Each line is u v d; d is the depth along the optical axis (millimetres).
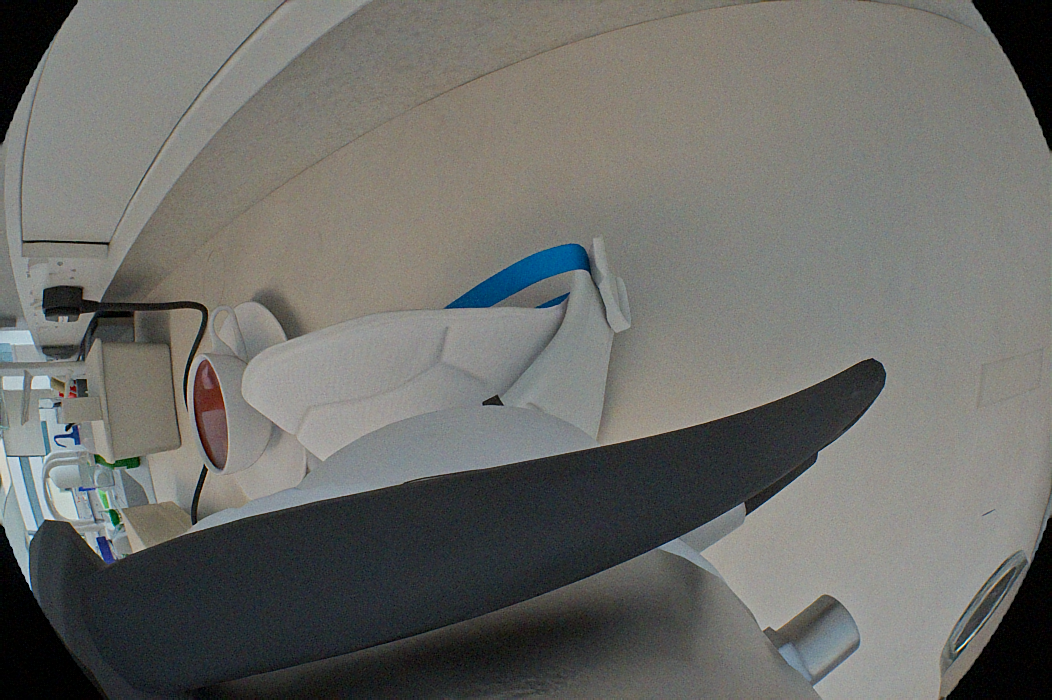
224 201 325
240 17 82
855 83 142
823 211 157
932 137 123
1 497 935
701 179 182
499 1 170
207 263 401
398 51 198
